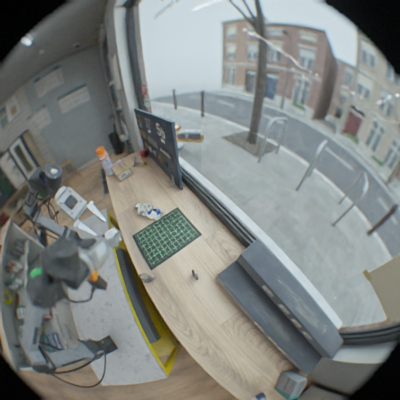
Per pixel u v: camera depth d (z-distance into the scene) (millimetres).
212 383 503
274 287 380
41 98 783
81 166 2268
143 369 287
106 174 1027
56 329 430
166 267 579
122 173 920
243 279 472
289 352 251
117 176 902
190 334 400
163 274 559
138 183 923
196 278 510
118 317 435
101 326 392
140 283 898
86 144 2071
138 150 1340
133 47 461
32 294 88
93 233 354
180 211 760
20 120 660
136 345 363
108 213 828
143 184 913
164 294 505
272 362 273
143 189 882
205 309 465
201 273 560
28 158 1071
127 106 900
